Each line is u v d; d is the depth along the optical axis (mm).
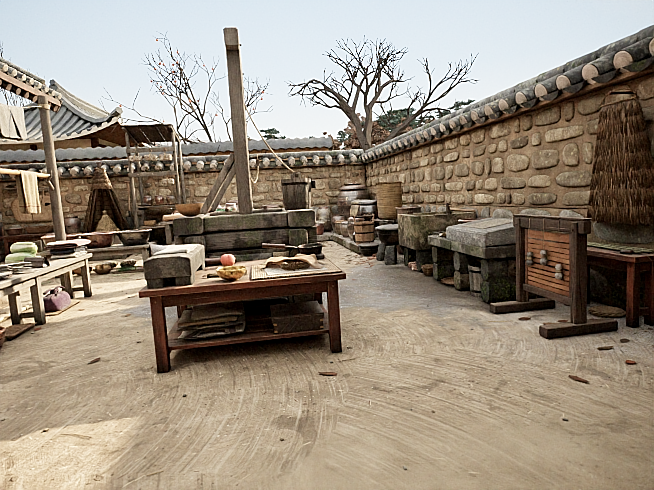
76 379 2117
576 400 1632
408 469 1288
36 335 2911
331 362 2133
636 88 2510
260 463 1359
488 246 2972
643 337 2229
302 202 3257
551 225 2458
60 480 1333
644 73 2416
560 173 3184
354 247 6019
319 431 1523
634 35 2565
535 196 3456
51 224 7777
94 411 1773
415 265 4492
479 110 4063
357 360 2148
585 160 2917
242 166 3061
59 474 1364
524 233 2758
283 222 3131
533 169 3488
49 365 2331
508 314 2757
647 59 2288
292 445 1447
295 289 2209
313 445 1440
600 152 2638
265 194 8356
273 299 2749
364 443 1434
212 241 3067
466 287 3430
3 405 1878
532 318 2647
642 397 1626
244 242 3102
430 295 3366
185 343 2218
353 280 4118
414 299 3272
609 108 2547
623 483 1175
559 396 1670
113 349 2531
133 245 5424
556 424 1479
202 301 2140
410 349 2253
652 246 2468
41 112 4031
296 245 3081
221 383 1972
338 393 1805
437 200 5374
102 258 6848
